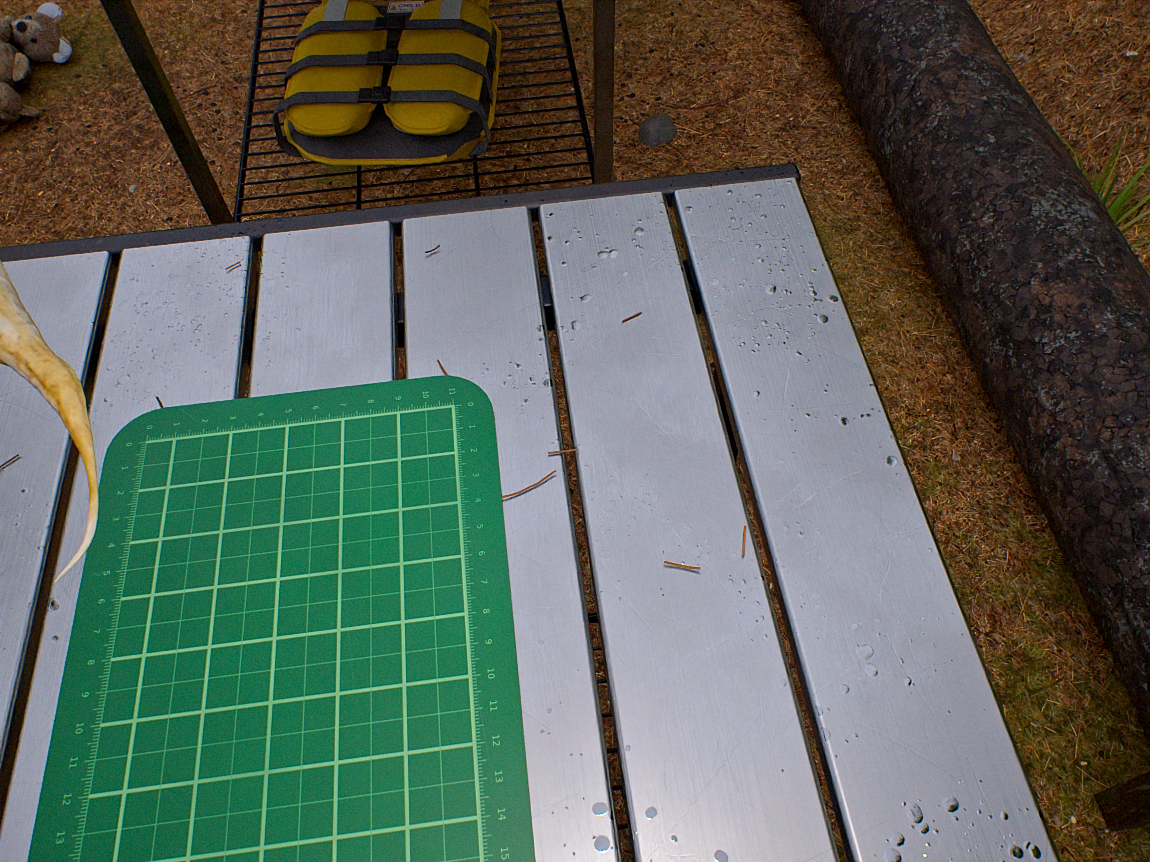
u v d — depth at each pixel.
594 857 0.308
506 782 0.319
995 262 1.186
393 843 0.309
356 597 0.359
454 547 0.371
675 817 0.314
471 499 0.383
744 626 0.352
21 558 0.375
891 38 1.440
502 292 0.450
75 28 1.859
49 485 0.395
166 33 1.841
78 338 0.441
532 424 0.406
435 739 0.328
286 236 0.476
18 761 0.330
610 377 0.420
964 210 1.247
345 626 0.353
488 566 0.366
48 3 1.769
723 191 0.487
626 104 1.679
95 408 0.417
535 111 1.274
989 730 0.328
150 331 0.442
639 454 0.396
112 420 0.413
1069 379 1.070
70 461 0.406
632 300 0.446
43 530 0.383
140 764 0.326
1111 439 1.016
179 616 0.357
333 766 0.324
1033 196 1.196
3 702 0.342
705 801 0.317
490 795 0.317
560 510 0.382
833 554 0.368
